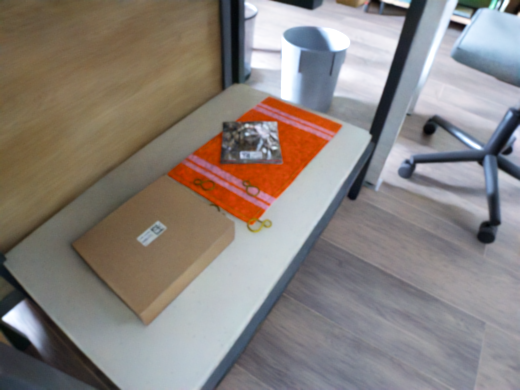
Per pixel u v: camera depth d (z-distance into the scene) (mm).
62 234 538
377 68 1528
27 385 97
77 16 487
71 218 563
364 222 876
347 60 1571
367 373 606
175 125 761
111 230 490
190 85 817
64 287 470
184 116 853
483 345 639
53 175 581
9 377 89
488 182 864
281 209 594
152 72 688
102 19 528
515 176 899
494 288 734
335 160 690
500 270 770
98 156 660
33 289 463
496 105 1352
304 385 592
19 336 579
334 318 689
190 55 766
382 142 853
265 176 644
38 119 508
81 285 474
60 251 514
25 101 475
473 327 667
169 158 681
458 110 1301
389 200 933
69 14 474
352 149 718
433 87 1428
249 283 491
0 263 487
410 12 544
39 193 568
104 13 525
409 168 962
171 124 822
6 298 584
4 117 457
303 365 619
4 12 396
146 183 629
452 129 1044
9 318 650
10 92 449
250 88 886
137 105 694
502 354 624
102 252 462
